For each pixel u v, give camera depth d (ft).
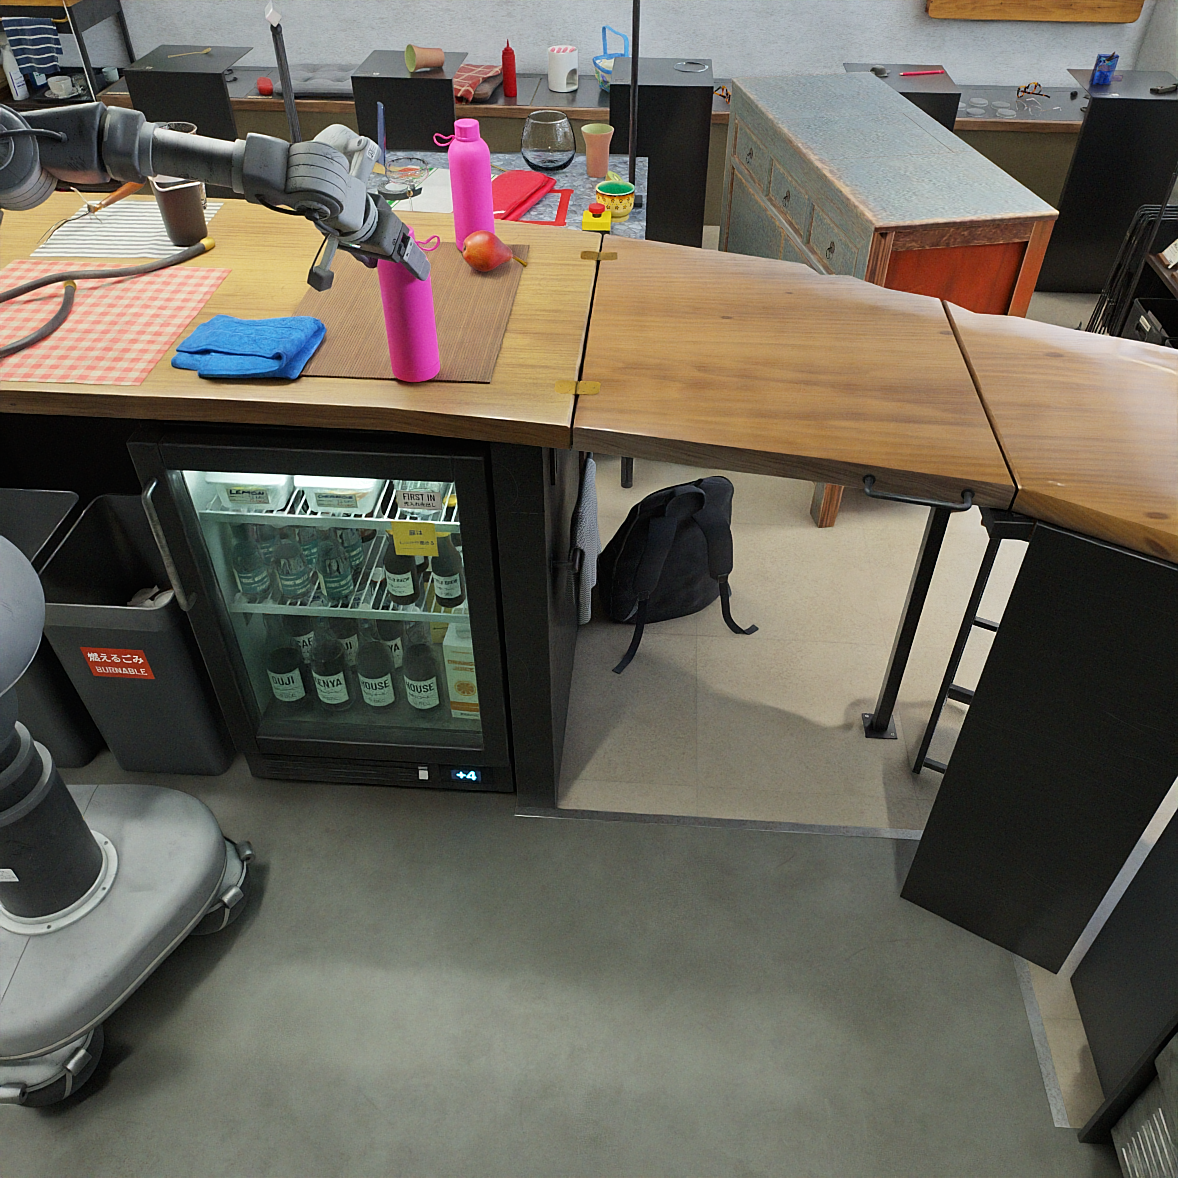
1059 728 5.008
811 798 6.988
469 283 5.832
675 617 8.320
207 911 5.869
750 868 6.571
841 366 5.171
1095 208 12.108
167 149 3.763
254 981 5.982
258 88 13.700
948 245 7.589
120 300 5.666
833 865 6.592
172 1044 5.703
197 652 6.455
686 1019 5.826
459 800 6.958
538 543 5.377
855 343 5.353
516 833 6.761
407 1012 5.848
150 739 6.837
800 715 7.550
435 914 6.313
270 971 6.029
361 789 7.022
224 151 3.806
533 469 5.064
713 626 8.258
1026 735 5.144
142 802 5.888
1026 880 5.728
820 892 6.444
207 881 5.613
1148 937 5.123
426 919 6.288
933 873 6.122
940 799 5.735
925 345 5.341
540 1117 5.424
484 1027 5.785
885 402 4.914
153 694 6.507
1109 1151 5.314
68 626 6.119
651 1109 5.457
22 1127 5.372
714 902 6.387
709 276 5.948
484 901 6.383
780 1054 5.680
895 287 7.800
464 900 6.387
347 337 5.344
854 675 7.858
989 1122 5.418
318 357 5.184
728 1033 5.767
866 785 7.073
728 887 6.467
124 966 5.199
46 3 13.172
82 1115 5.418
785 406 4.882
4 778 4.701
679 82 11.645
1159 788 4.888
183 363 5.099
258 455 5.098
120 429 7.480
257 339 5.123
